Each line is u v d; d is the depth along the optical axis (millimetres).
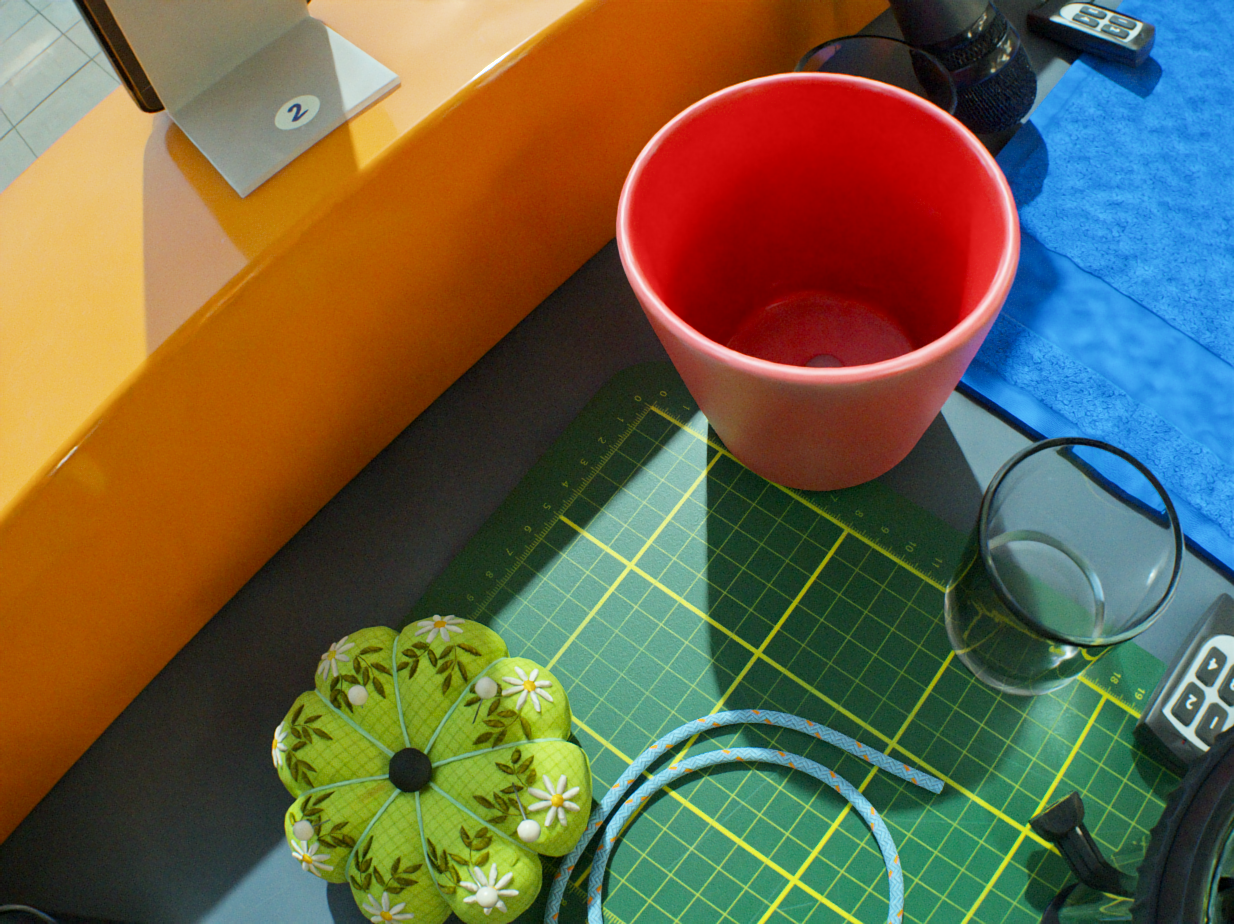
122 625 283
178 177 269
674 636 293
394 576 318
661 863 262
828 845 257
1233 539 273
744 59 353
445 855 236
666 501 314
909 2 319
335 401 303
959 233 260
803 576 295
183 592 299
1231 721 238
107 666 288
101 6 218
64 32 1587
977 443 308
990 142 366
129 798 294
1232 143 346
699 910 254
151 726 306
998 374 314
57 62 1532
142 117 289
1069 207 341
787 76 261
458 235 299
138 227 262
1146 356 308
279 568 326
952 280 272
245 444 282
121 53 241
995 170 232
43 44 1585
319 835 244
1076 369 310
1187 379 301
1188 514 280
